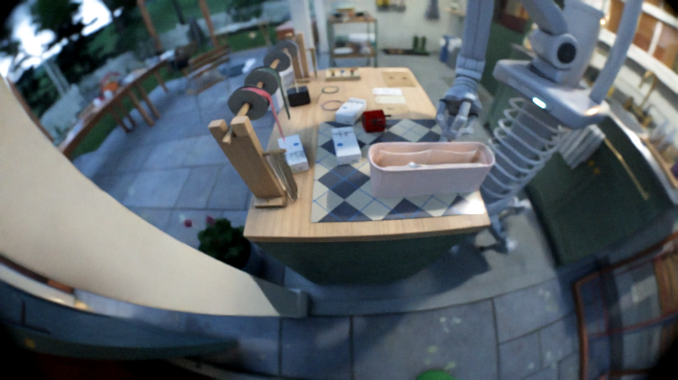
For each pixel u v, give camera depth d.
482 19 0.331
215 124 0.280
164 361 0.543
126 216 0.179
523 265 0.976
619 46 0.183
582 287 0.772
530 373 0.527
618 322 0.437
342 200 0.440
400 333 0.843
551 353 0.567
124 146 2.043
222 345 0.691
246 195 1.433
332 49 2.220
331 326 0.891
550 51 0.324
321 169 0.496
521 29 1.447
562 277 0.865
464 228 0.387
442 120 0.449
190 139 1.922
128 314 0.823
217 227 0.846
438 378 0.561
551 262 0.945
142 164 1.756
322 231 0.401
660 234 0.354
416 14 2.641
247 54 3.714
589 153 0.681
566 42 0.282
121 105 2.058
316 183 0.471
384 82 0.766
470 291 0.939
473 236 1.144
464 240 1.135
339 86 0.757
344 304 0.965
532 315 0.768
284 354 0.790
